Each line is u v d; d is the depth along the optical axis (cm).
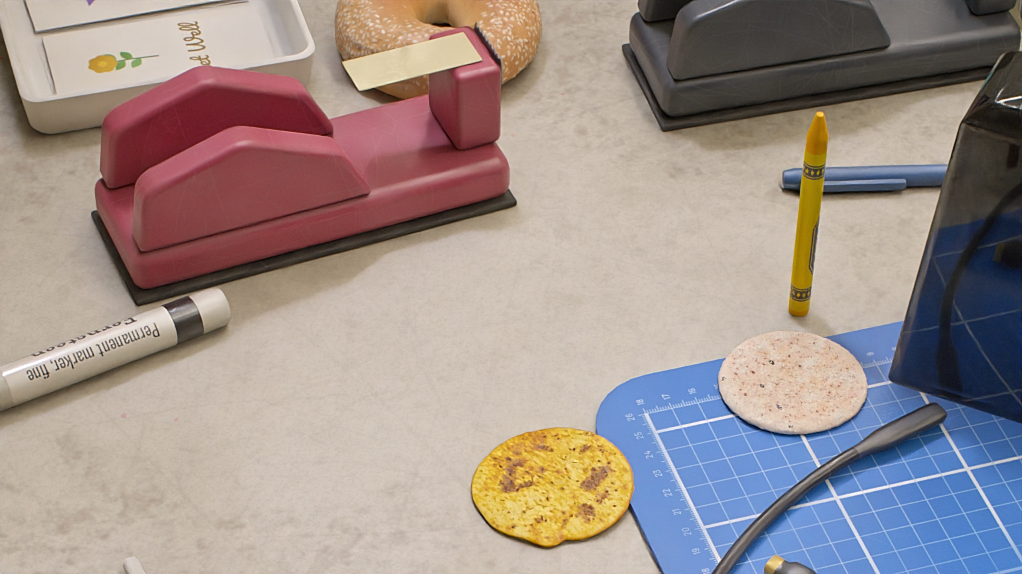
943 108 116.5
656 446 102.5
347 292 108.5
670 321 107.5
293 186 107.1
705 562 98.5
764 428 102.9
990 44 116.6
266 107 109.2
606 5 121.2
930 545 99.2
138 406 104.1
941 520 100.0
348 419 103.7
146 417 103.7
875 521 100.0
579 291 108.6
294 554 99.1
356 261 109.7
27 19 119.6
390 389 104.8
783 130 115.4
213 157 104.8
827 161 114.1
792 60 114.6
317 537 99.6
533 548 99.3
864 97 116.7
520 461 101.9
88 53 117.6
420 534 99.8
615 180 113.2
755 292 108.6
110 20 119.5
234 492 101.1
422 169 110.1
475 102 109.3
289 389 104.8
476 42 109.7
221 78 107.8
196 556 99.0
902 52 115.8
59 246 110.2
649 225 111.3
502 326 107.2
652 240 110.7
